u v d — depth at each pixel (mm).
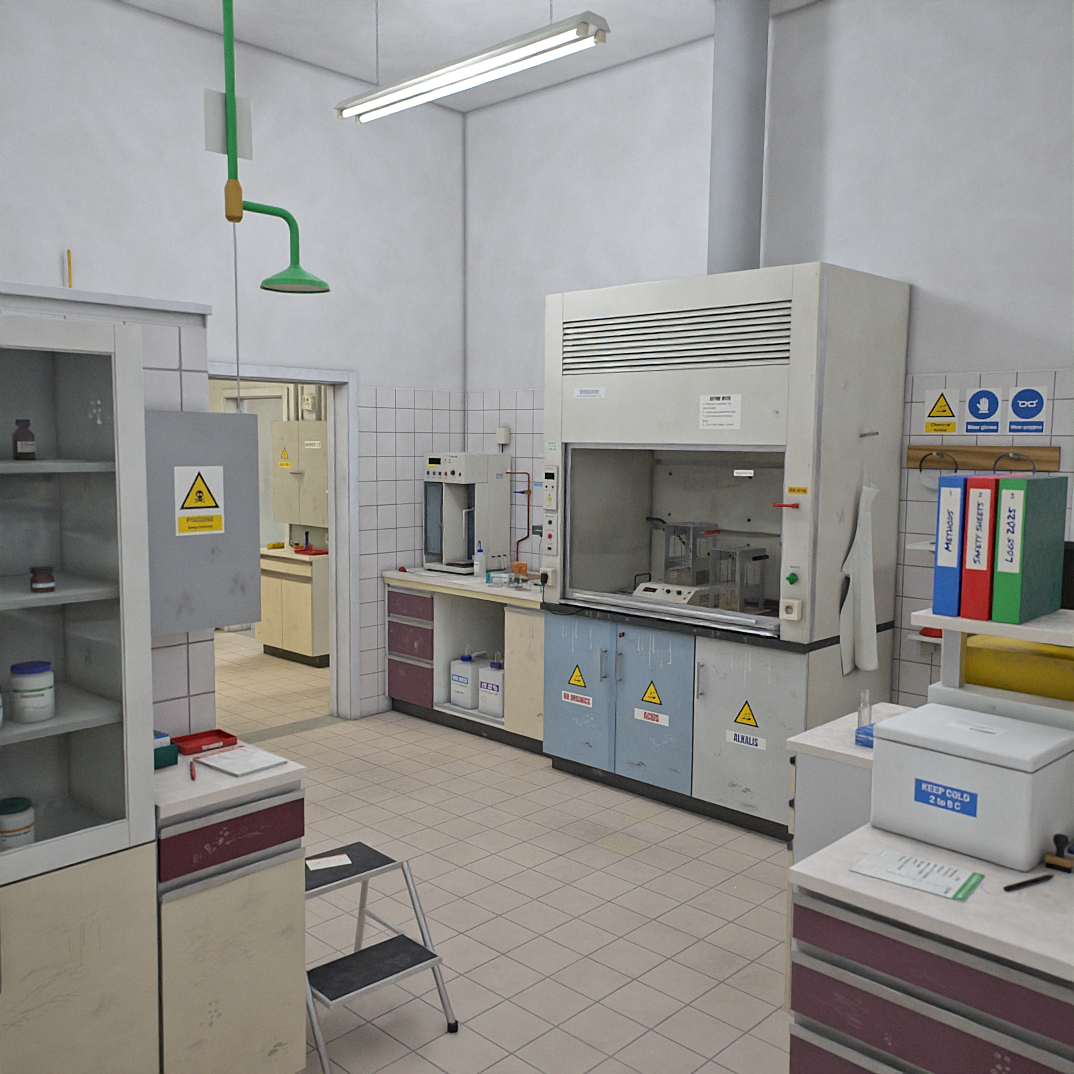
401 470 6505
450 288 6694
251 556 2710
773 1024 3125
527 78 6015
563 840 4502
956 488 2319
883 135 4784
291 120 5773
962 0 4514
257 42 5529
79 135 4967
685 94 5508
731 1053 2976
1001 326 4480
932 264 4665
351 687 6339
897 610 4874
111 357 2229
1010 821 2066
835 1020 2033
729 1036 3059
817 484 4260
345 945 3573
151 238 5250
